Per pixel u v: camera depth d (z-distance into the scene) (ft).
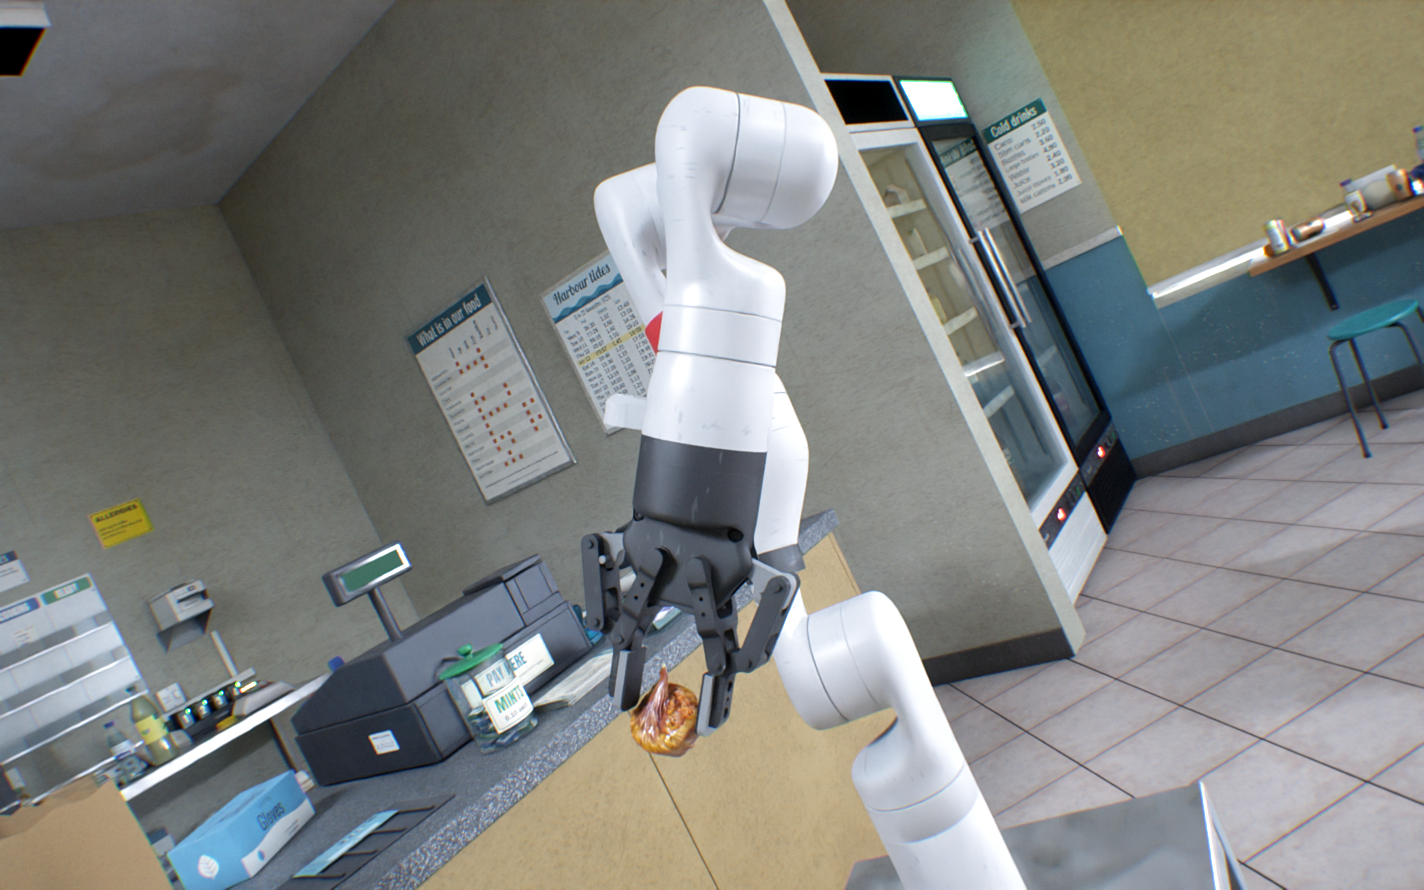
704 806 5.268
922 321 9.684
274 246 14.839
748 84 9.879
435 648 5.343
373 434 14.806
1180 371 13.757
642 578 1.872
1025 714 9.010
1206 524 11.405
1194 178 12.908
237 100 12.582
